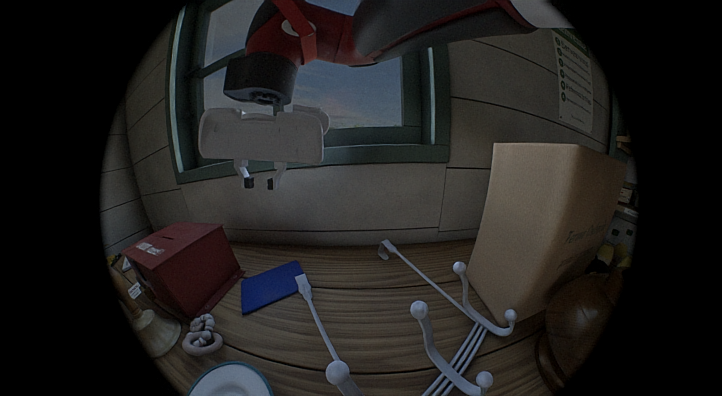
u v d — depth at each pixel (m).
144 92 0.208
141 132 0.261
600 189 0.076
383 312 0.210
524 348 0.108
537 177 0.118
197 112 0.325
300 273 0.287
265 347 0.142
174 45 0.171
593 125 0.247
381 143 0.376
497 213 0.186
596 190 0.077
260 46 0.120
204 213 0.378
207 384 0.066
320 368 0.129
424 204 0.362
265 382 0.093
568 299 0.079
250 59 0.124
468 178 0.338
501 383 0.083
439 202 0.360
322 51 0.172
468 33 0.050
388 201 0.360
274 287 0.244
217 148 0.159
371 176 0.340
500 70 0.243
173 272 0.134
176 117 0.276
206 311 0.164
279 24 0.114
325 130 0.213
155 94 0.224
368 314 0.208
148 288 0.112
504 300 0.154
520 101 0.265
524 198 0.138
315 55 0.177
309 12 0.121
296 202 0.362
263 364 0.120
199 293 0.172
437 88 0.263
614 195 0.077
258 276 0.267
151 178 0.331
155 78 0.201
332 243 0.402
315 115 0.202
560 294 0.095
